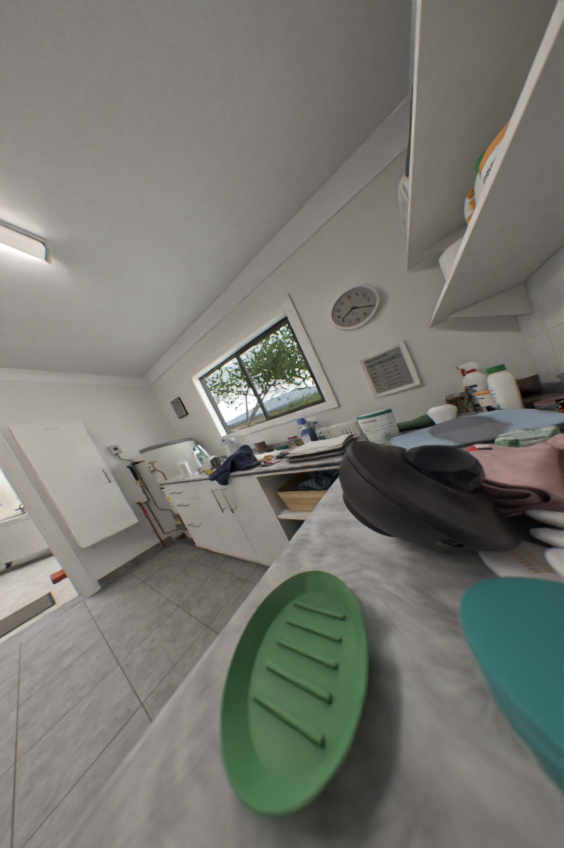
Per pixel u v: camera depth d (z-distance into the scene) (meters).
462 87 0.368
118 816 0.089
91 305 1.159
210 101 0.590
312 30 0.526
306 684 0.112
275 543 1.031
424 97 0.367
